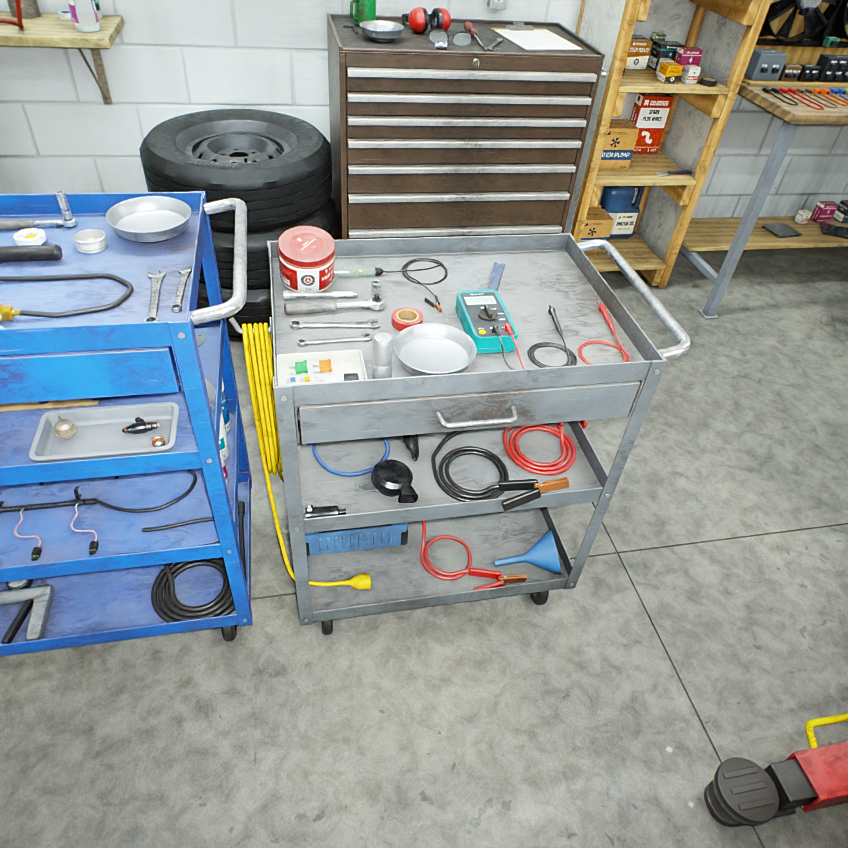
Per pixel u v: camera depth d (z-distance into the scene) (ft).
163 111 8.377
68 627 4.885
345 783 4.614
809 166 10.771
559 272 4.812
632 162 9.336
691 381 8.408
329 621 5.245
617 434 7.551
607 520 6.579
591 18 8.189
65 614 4.961
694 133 9.107
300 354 3.752
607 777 4.766
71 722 4.788
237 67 8.198
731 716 5.169
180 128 7.801
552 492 4.712
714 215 11.071
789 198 11.127
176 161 7.007
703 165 8.836
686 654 5.541
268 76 8.334
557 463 4.905
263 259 7.600
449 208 8.241
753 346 9.113
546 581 5.327
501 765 4.776
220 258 7.528
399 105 7.282
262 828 4.374
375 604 5.063
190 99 8.345
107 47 6.889
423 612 5.662
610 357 4.059
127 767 4.591
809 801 4.484
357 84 7.051
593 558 6.217
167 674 5.101
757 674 5.451
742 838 4.532
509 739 4.918
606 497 4.647
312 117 8.773
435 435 5.068
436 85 7.213
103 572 5.252
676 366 8.630
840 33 8.743
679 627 5.730
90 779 4.519
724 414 7.958
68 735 4.720
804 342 9.281
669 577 6.116
